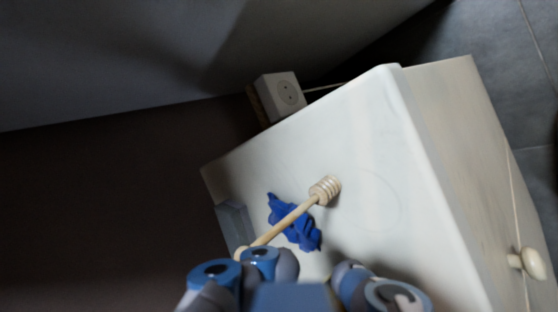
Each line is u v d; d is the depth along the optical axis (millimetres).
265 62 638
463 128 267
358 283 104
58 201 472
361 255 198
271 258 101
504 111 744
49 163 479
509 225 293
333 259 229
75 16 258
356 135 161
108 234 509
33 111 398
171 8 306
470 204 191
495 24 693
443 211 136
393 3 617
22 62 288
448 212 136
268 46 546
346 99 157
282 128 218
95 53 326
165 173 620
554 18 611
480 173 260
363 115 152
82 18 264
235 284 84
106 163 541
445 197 138
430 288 159
